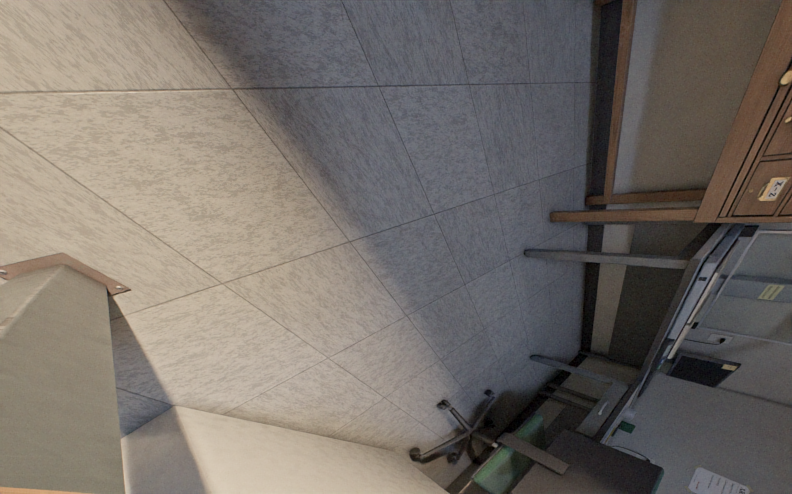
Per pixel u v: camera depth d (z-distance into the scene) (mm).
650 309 1744
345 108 544
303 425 798
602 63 1006
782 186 760
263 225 534
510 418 2057
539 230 1224
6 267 363
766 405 1887
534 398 2262
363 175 620
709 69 893
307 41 468
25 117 330
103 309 292
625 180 1277
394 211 709
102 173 384
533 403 2227
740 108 691
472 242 959
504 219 1026
